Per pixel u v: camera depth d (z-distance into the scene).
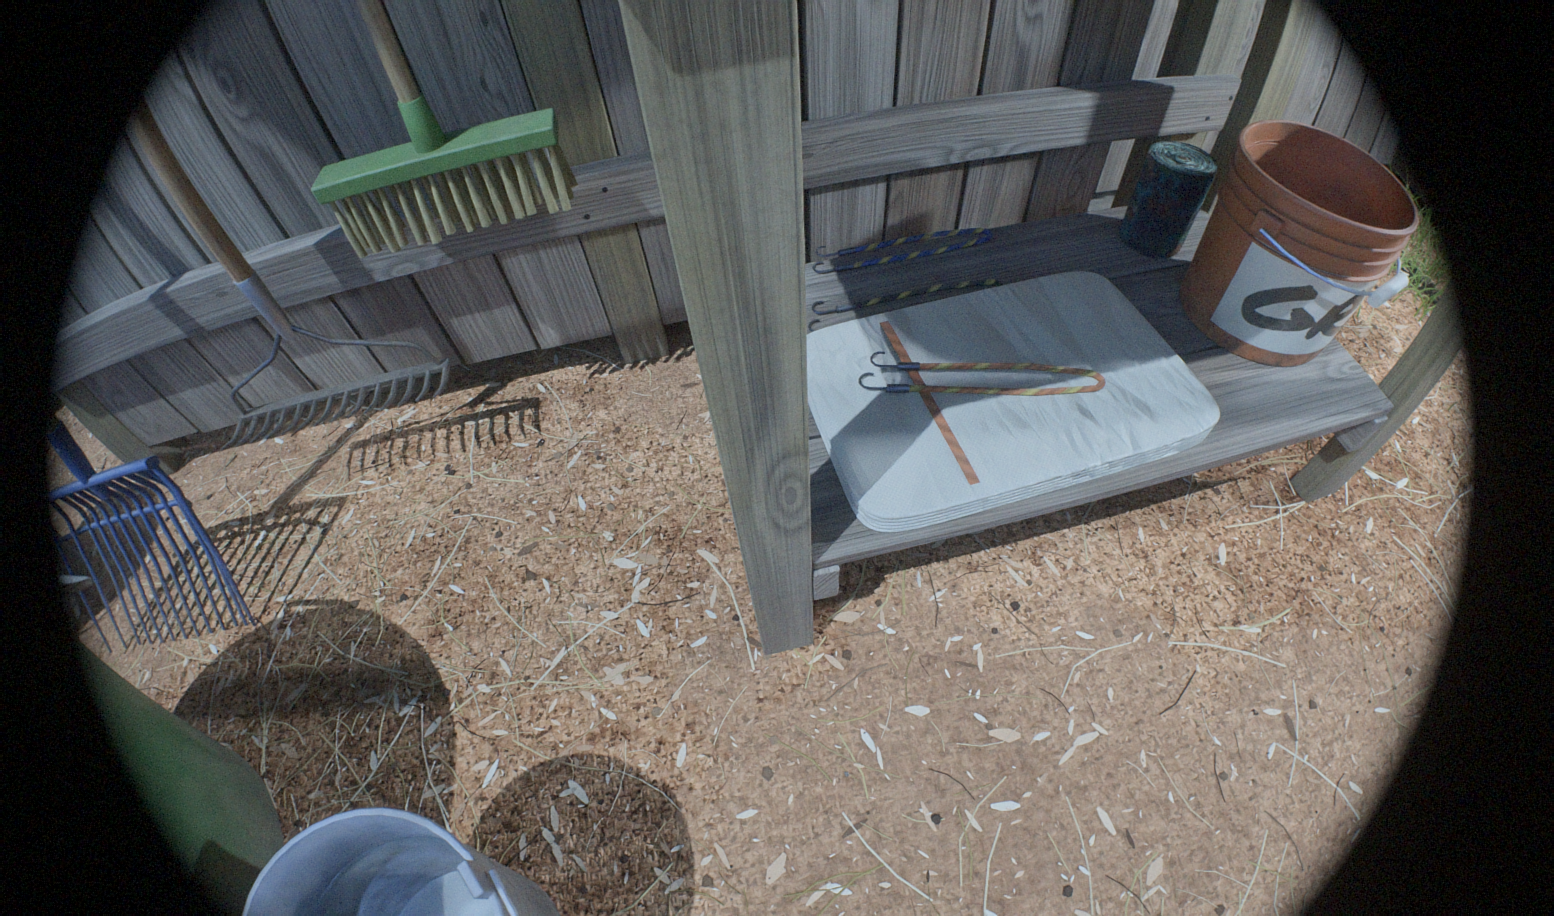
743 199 0.298
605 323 1.097
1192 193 0.803
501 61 0.731
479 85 0.747
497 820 0.729
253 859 0.630
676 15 0.227
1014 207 1.086
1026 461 0.662
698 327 0.355
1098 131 0.947
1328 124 1.248
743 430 0.439
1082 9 0.819
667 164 0.275
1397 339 1.076
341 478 1.073
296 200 0.795
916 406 0.720
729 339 0.367
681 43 0.236
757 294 0.345
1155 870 0.636
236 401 0.899
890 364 0.762
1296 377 0.742
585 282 1.021
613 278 1.026
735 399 0.411
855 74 0.844
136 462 0.752
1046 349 0.758
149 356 0.907
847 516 0.678
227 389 1.005
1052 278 0.832
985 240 0.939
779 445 0.462
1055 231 0.950
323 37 0.650
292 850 0.495
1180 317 0.820
